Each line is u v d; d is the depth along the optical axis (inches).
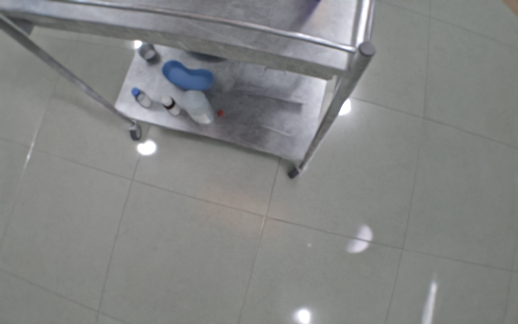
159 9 15.35
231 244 47.42
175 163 49.93
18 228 47.36
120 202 48.59
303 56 16.69
